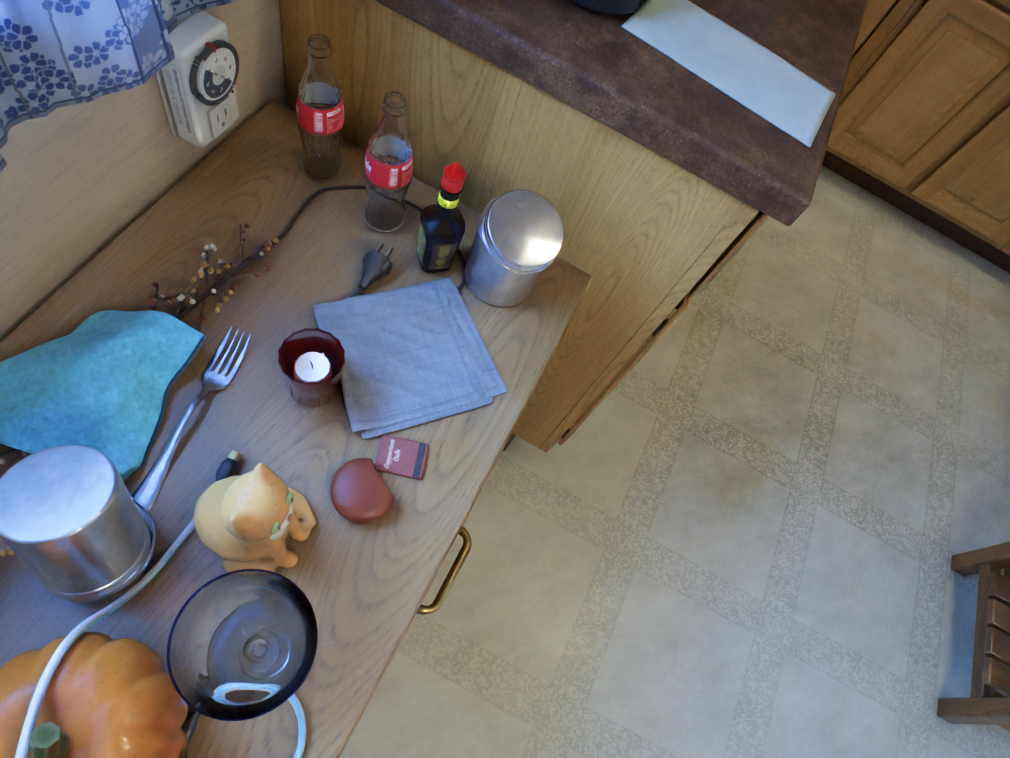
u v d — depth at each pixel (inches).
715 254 28.92
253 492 17.61
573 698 48.09
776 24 29.71
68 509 16.98
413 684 45.96
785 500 60.44
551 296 29.89
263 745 19.46
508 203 25.50
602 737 47.32
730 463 60.83
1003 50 63.75
